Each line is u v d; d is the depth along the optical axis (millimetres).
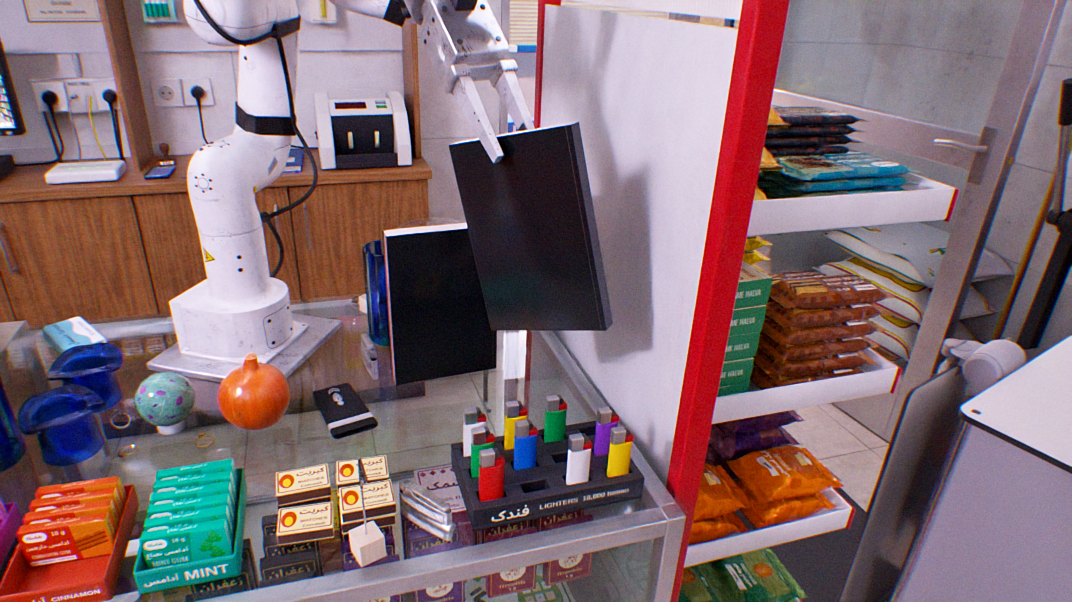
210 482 649
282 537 631
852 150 792
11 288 1848
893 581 1380
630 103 748
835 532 1907
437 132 2356
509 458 720
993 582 949
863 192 700
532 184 668
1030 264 2341
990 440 909
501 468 653
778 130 746
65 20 1878
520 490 676
